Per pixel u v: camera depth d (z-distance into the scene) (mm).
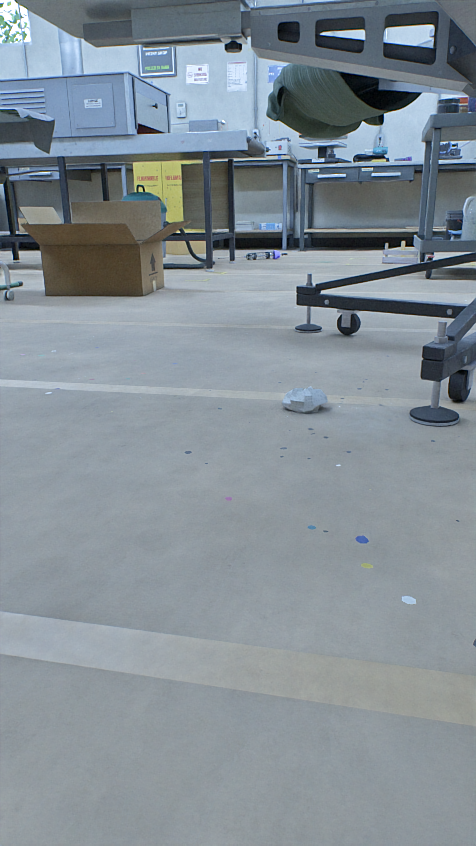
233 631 600
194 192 4789
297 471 965
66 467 994
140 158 4523
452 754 461
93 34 1626
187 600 649
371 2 1462
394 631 596
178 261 5143
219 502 866
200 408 1283
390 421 1186
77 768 455
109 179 7071
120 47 6591
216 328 2161
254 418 1216
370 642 582
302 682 533
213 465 993
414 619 613
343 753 464
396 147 6333
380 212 6565
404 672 543
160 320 2339
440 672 542
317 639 587
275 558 725
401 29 5993
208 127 6574
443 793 431
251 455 1031
